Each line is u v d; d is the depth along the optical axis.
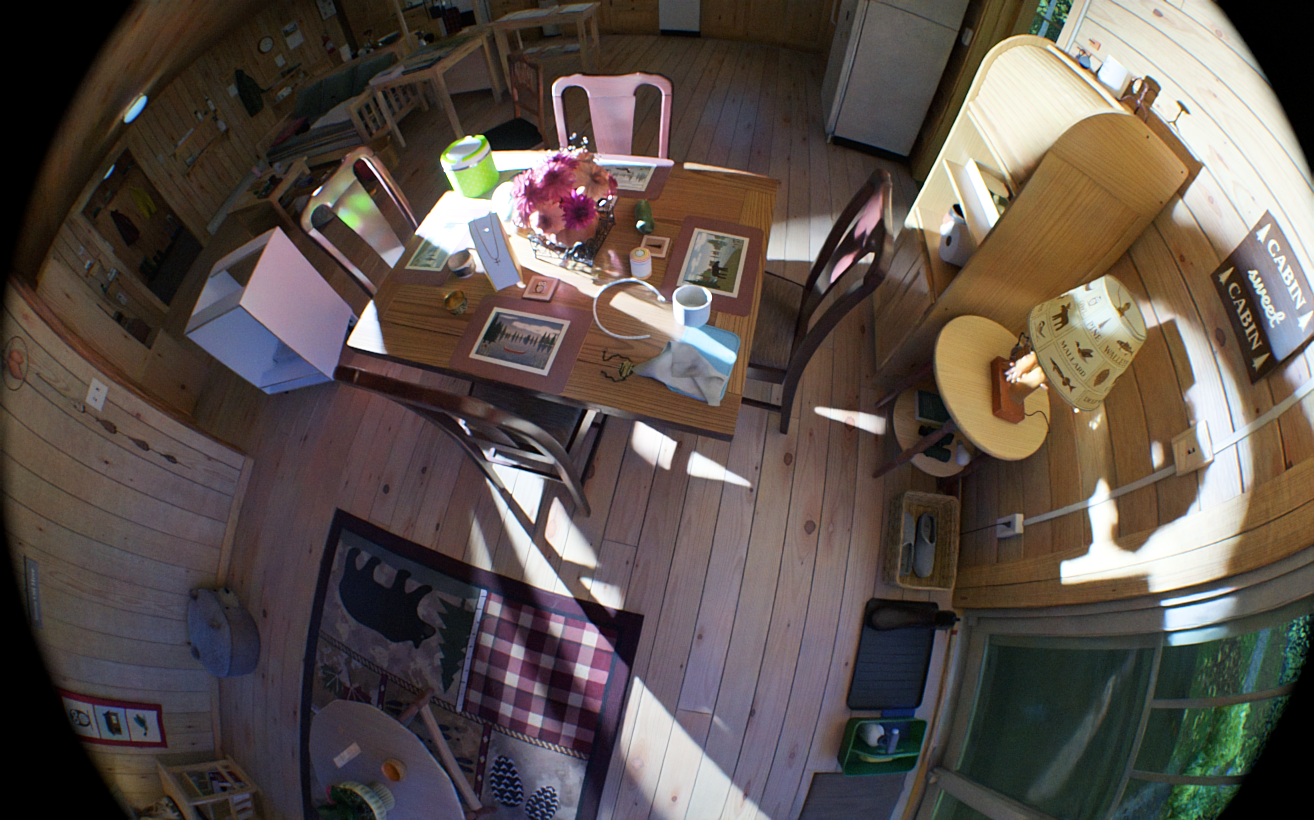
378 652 1.299
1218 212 0.269
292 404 1.753
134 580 0.641
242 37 1.498
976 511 1.433
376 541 1.487
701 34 3.417
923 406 1.440
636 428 1.704
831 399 1.755
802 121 2.663
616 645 1.370
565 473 1.206
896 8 1.417
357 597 1.385
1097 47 0.486
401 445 1.670
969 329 1.144
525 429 0.833
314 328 1.539
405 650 1.316
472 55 2.540
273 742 0.999
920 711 1.224
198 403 1.765
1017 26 1.052
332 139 2.394
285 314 1.322
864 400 1.751
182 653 0.849
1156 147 0.364
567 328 0.987
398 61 2.167
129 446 0.718
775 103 2.775
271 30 1.863
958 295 1.148
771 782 1.150
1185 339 0.478
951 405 1.040
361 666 1.264
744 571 1.486
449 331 0.998
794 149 2.484
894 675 1.296
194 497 1.160
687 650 1.374
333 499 1.562
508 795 1.097
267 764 0.918
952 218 1.327
